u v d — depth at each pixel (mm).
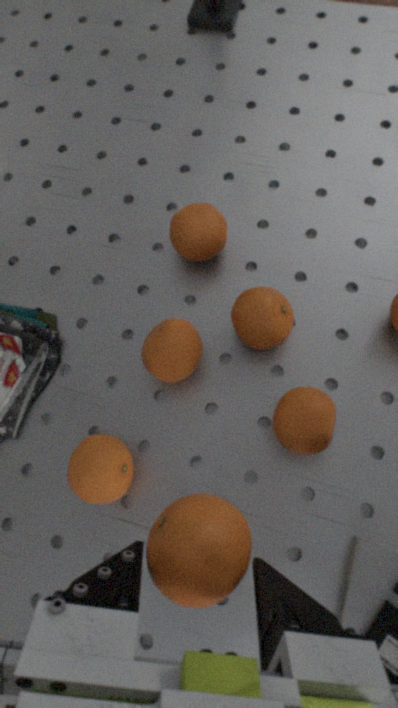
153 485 431
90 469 382
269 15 590
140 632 396
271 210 504
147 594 404
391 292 462
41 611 188
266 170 520
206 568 232
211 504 252
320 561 397
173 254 501
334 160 515
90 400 462
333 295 468
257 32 583
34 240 526
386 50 553
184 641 390
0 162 565
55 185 545
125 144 552
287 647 196
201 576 231
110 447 394
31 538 429
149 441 444
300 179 512
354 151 516
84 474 382
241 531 248
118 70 589
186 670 168
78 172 547
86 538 423
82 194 540
